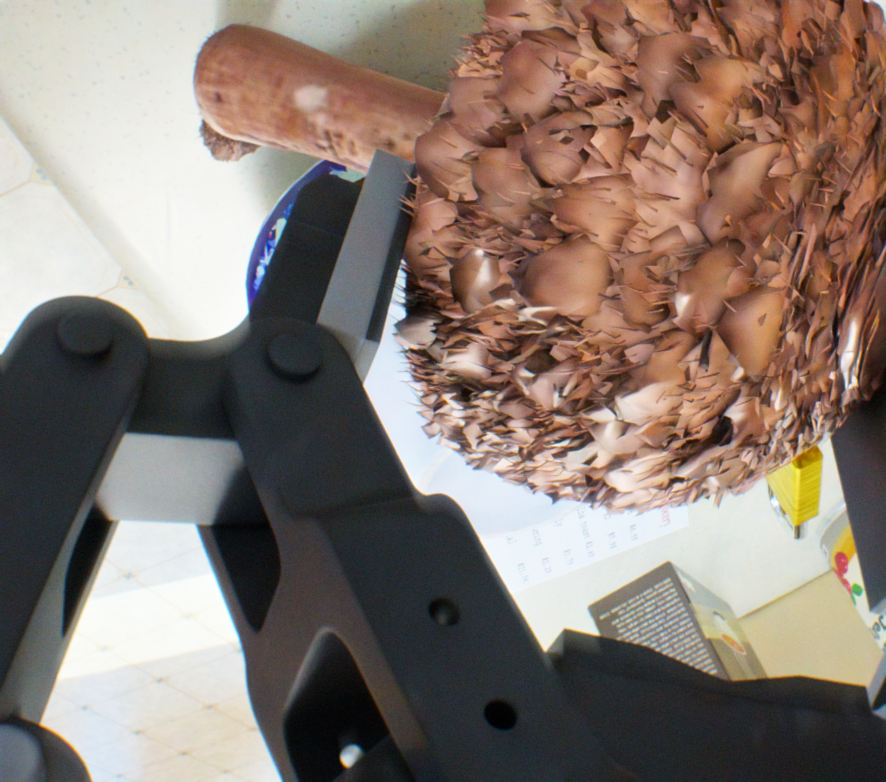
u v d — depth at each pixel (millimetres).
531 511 239
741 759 77
